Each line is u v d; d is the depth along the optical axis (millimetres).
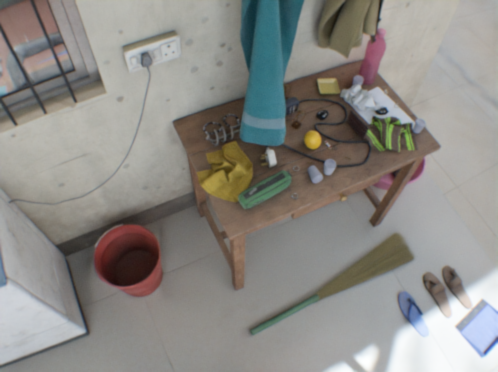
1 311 1298
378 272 2041
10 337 1510
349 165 1502
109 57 1243
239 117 1624
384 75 2021
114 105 1419
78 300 1950
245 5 1134
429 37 1908
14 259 1308
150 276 1761
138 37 1232
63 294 1722
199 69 1461
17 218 1507
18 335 1527
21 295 1269
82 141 1488
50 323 1562
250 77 1294
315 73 1772
